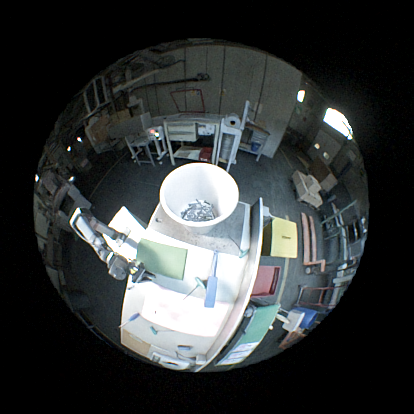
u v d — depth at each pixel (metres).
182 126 1.242
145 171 1.994
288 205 1.631
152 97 1.543
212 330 0.222
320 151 2.212
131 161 2.256
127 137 1.579
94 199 1.605
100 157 2.828
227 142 1.380
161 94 1.482
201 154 1.924
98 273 0.825
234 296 0.346
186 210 0.554
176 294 0.350
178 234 0.514
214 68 0.651
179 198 0.500
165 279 0.390
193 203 0.572
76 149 2.324
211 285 0.332
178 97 1.608
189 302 0.329
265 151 2.448
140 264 0.341
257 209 0.524
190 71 0.791
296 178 1.736
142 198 1.631
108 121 1.358
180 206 0.541
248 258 0.438
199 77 0.688
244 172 2.019
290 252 0.646
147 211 1.507
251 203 1.626
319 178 1.868
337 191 1.398
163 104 1.823
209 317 0.279
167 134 1.408
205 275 0.412
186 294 0.356
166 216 0.563
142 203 1.579
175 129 1.308
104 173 2.097
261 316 0.351
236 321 0.204
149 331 0.172
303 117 2.175
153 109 1.972
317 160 1.839
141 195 1.663
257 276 0.865
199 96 1.541
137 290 0.332
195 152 2.008
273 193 1.766
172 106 1.896
